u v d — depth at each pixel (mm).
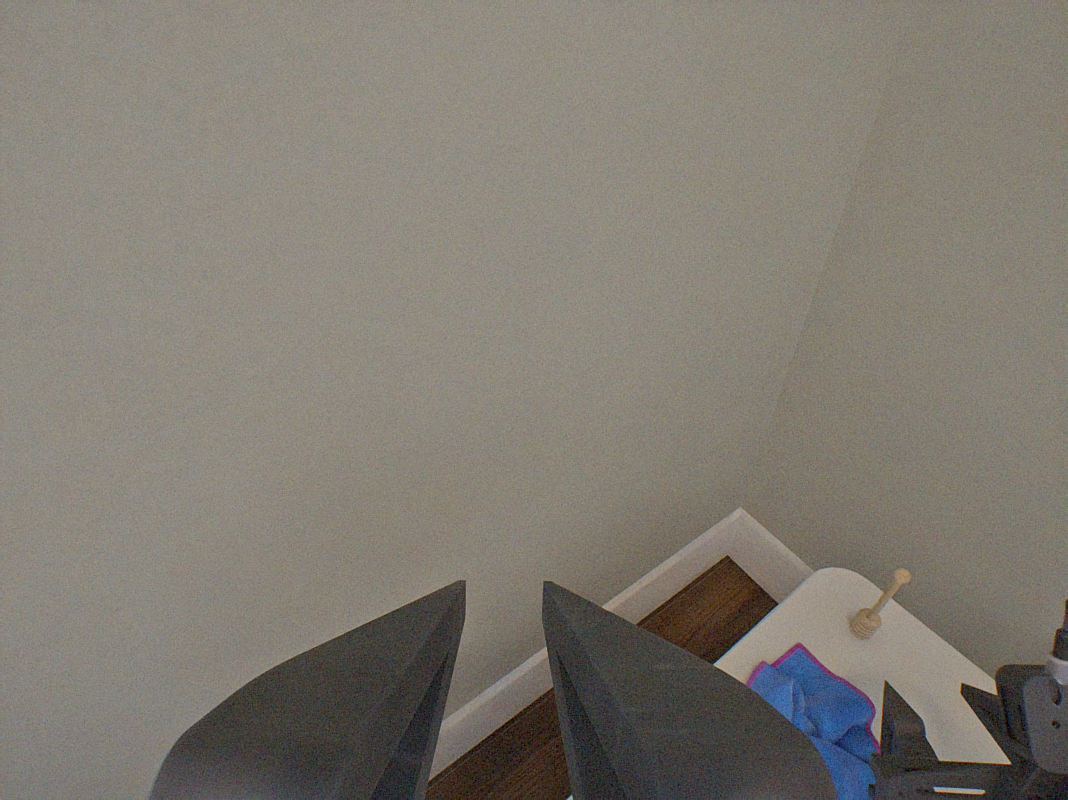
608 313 561
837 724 505
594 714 89
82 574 394
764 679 542
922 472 768
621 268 535
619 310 568
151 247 309
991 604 765
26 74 246
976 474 708
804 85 537
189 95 282
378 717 73
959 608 809
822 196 664
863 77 582
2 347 296
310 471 458
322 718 70
